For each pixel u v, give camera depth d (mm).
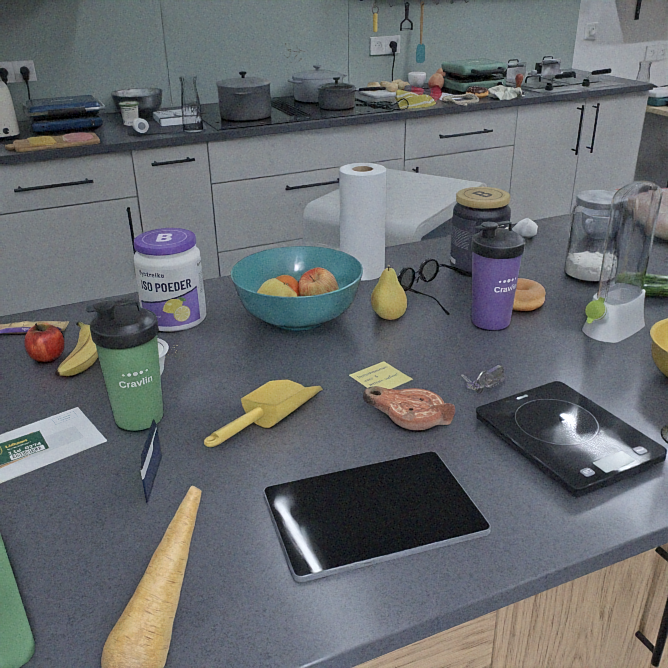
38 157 2705
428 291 1535
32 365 1290
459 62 3608
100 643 771
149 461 977
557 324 1392
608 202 1479
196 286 1379
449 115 3345
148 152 2875
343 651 757
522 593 842
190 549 888
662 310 1436
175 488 989
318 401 1171
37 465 1036
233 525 924
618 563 964
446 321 1411
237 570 857
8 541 907
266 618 795
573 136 3680
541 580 846
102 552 887
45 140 2771
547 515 930
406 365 1266
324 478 988
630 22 4258
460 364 1266
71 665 749
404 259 1693
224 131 2948
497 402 1122
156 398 1101
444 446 1061
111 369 1051
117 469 1028
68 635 781
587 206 1493
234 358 1299
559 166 3724
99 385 1227
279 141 3071
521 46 4026
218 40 3376
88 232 2912
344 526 906
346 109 3278
